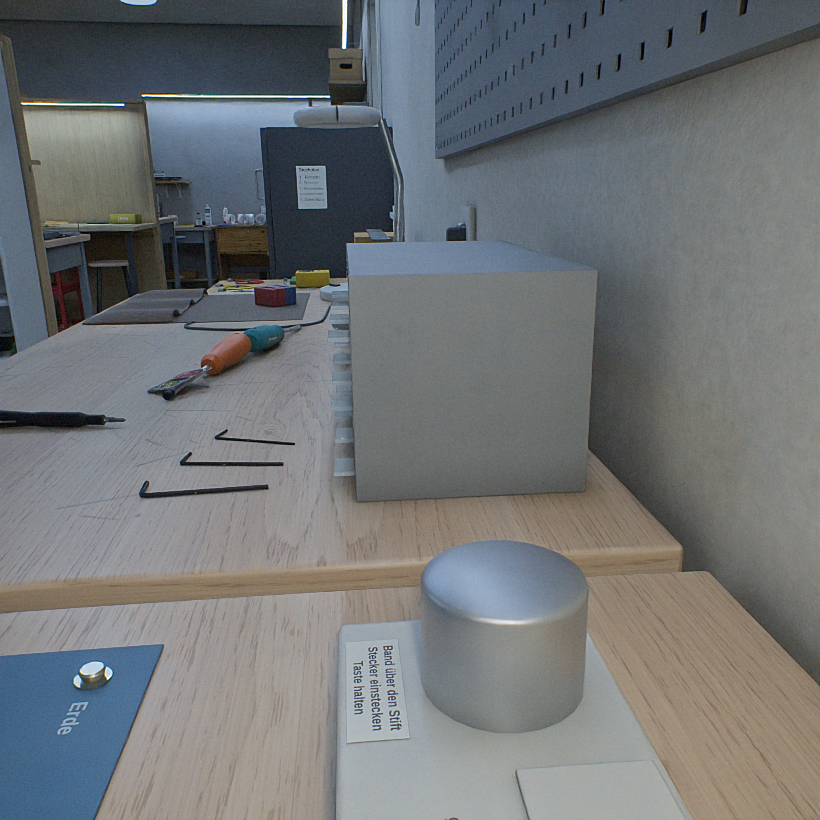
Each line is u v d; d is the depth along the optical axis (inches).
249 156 330.18
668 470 18.20
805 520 12.83
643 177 19.07
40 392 29.33
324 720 10.96
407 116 83.88
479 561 9.43
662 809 7.54
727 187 14.98
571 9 22.28
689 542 17.24
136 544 16.53
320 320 44.07
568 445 18.62
